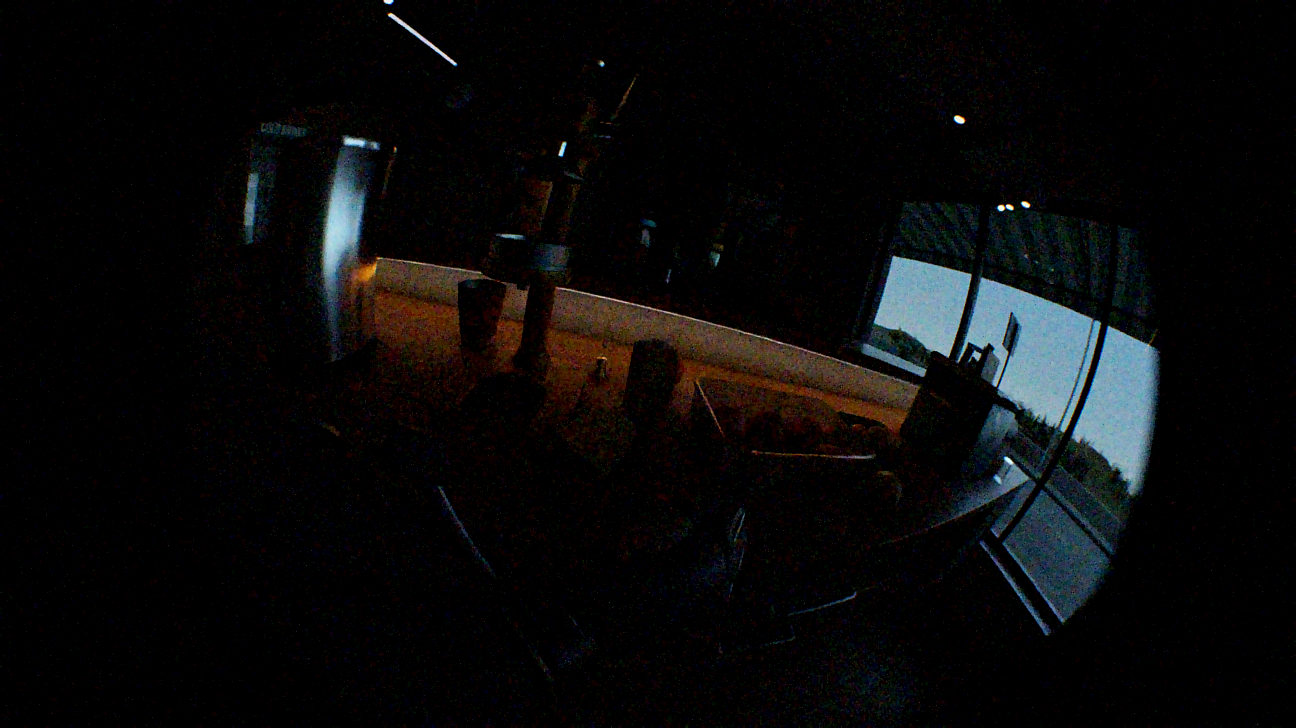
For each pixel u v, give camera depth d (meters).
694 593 0.118
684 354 0.758
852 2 0.320
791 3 0.469
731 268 3.620
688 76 1.894
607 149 2.877
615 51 1.567
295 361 0.178
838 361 0.801
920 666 0.410
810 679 0.537
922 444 0.564
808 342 0.695
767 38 1.061
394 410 0.269
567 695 0.057
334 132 0.821
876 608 0.728
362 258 0.266
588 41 1.393
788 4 0.481
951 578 0.761
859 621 0.712
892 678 0.416
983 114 0.410
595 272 0.662
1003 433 0.436
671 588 0.114
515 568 0.442
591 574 0.109
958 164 1.088
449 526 0.079
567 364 0.501
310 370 0.202
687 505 0.160
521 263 0.290
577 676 0.061
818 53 1.021
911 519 0.323
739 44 1.227
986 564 0.583
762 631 0.381
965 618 0.498
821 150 1.491
